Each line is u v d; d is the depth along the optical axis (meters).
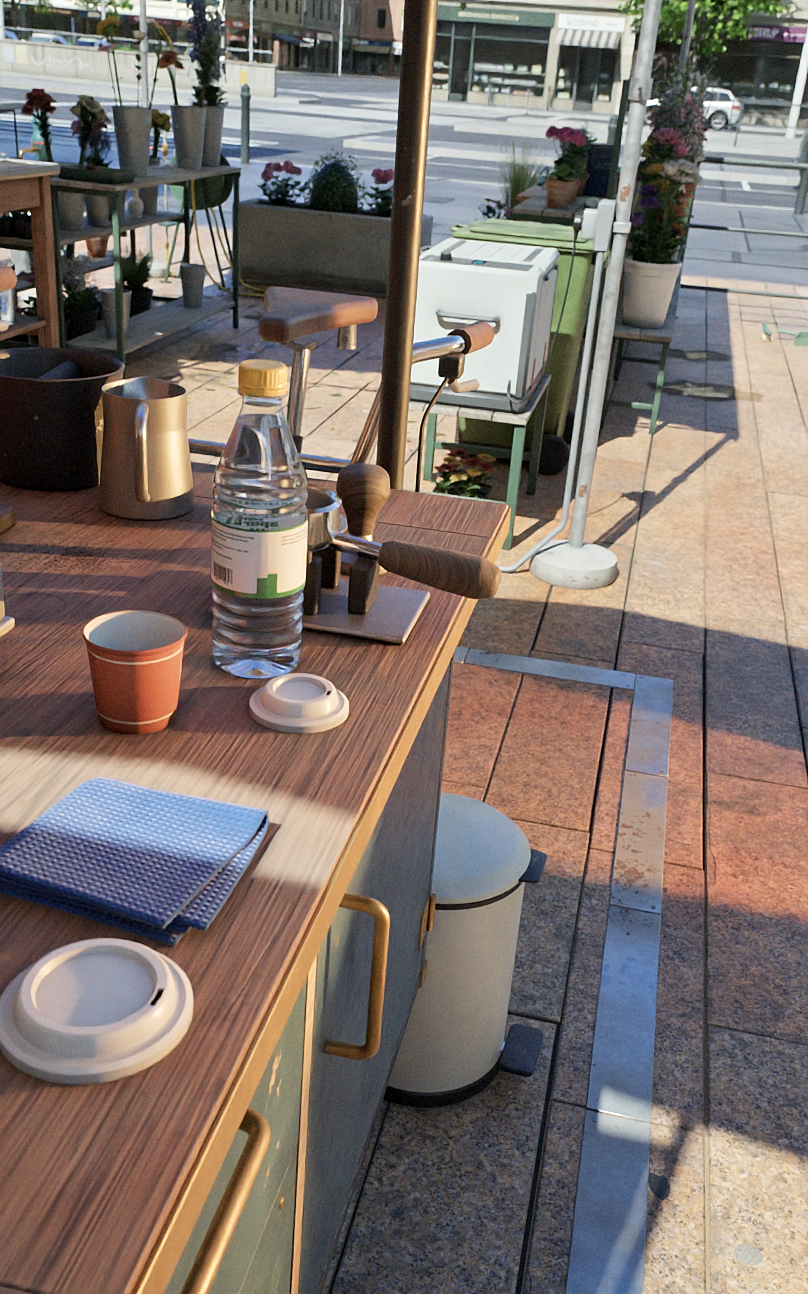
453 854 1.618
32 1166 0.477
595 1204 1.597
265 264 7.889
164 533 1.112
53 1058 0.519
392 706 0.839
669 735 2.766
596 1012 1.925
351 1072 1.100
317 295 1.893
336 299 1.873
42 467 1.179
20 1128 0.493
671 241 5.025
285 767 0.756
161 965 0.561
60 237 5.324
